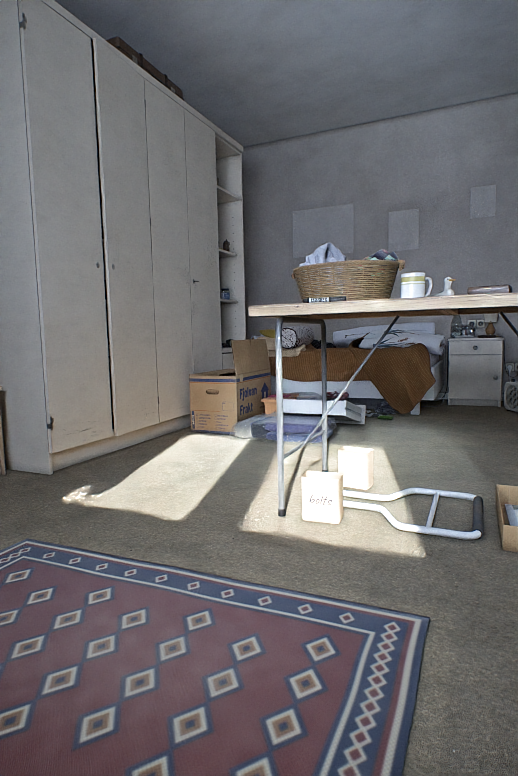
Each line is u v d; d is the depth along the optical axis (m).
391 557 1.354
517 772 0.688
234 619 1.064
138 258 2.760
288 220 4.907
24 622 1.071
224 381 3.058
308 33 3.140
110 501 1.872
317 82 3.754
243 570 1.298
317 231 4.798
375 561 1.333
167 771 0.695
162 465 2.381
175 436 3.069
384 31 3.137
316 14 2.955
